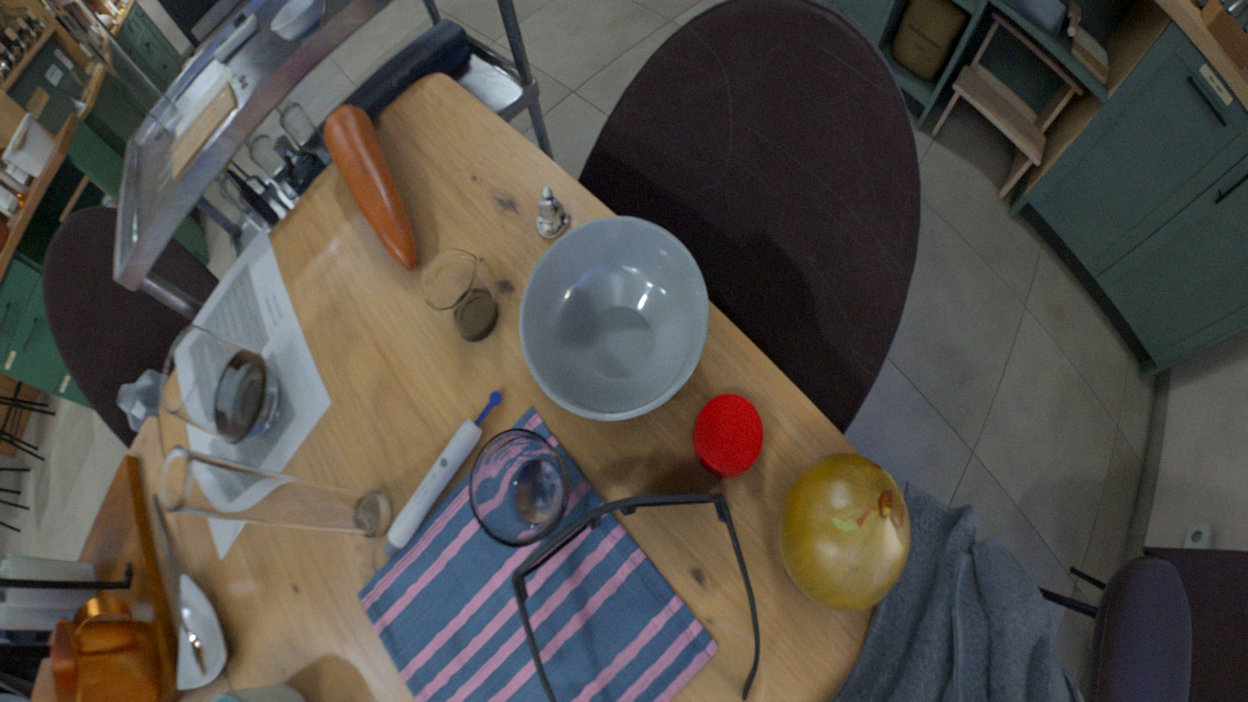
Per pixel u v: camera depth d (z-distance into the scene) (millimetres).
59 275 395
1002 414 1005
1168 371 912
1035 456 957
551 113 1423
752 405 286
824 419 298
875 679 237
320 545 289
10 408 1072
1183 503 657
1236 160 397
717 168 458
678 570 275
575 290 317
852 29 287
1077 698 197
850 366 408
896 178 311
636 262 315
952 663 231
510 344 331
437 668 259
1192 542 554
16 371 638
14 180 537
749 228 472
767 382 309
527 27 1623
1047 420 984
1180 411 796
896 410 1037
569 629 265
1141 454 903
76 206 828
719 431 282
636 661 256
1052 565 857
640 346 316
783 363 501
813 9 297
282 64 334
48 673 207
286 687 240
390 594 275
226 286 382
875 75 287
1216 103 393
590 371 310
